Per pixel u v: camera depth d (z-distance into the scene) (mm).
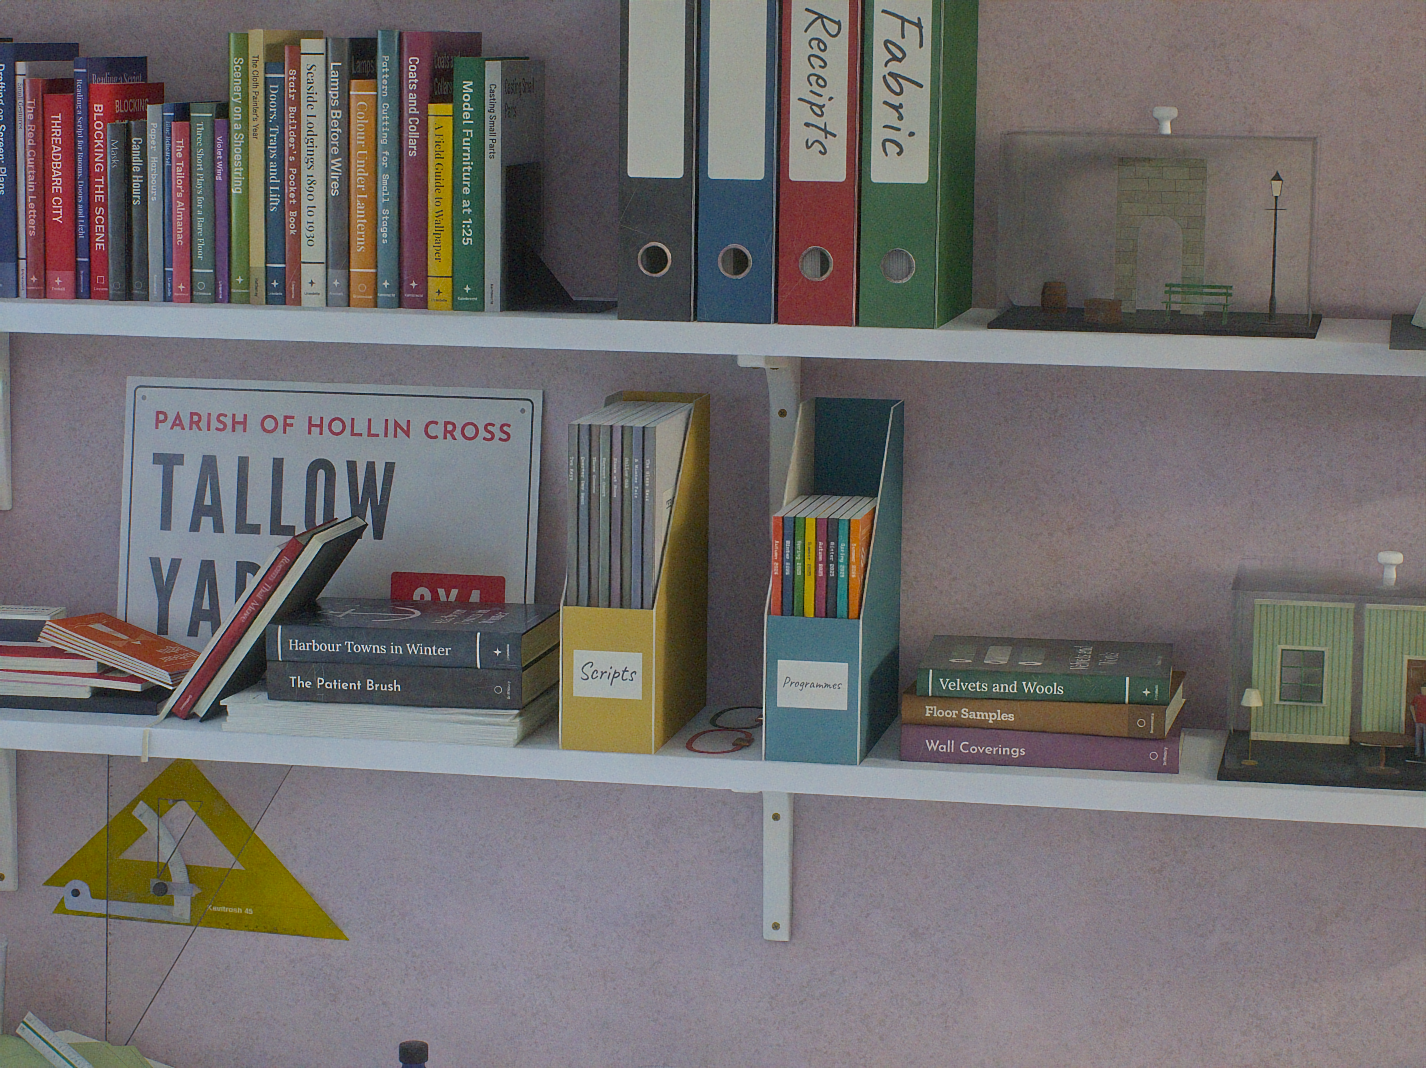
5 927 3526
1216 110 3180
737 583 3328
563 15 3286
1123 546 3251
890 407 3263
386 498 3367
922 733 3088
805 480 3247
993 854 3316
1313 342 2944
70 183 3194
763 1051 3387
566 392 3336
